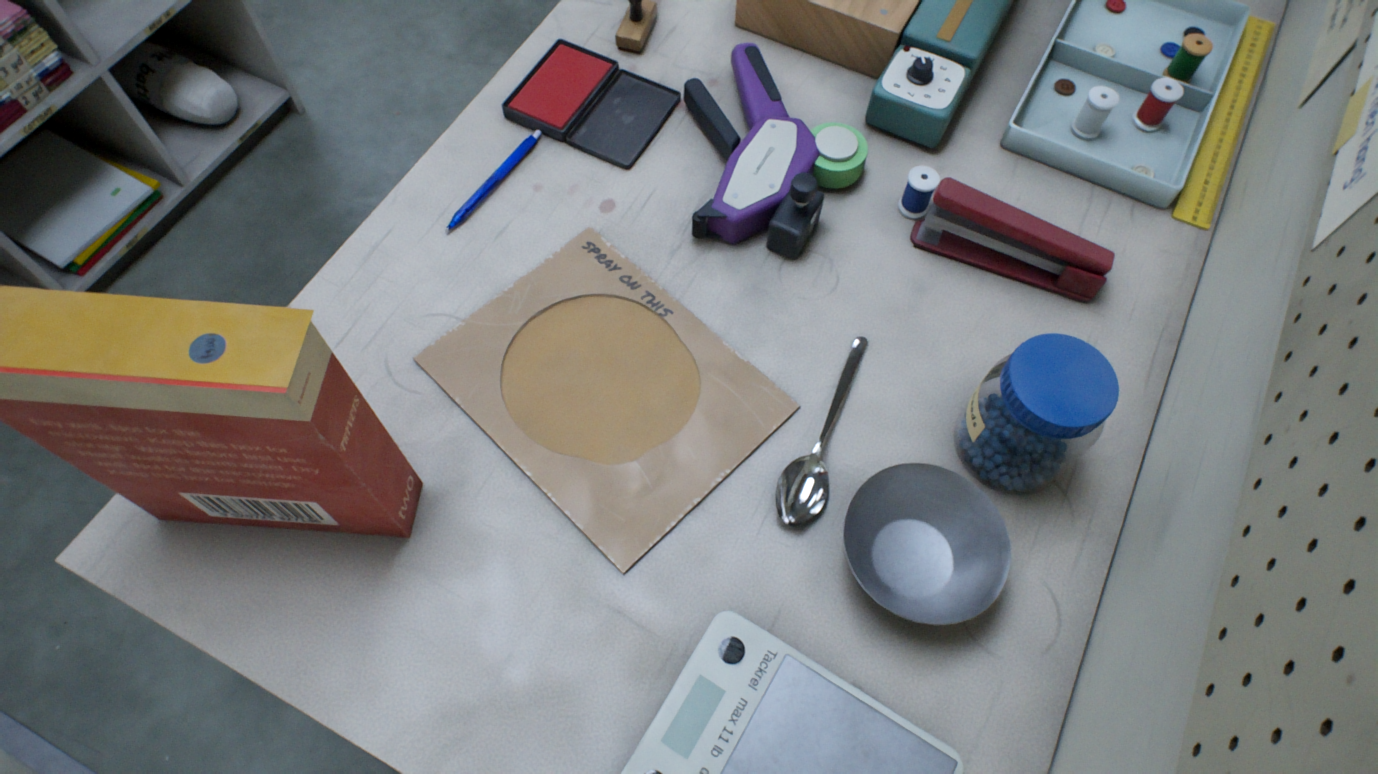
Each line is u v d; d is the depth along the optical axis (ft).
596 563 2.150
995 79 2.962
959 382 2.409
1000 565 2.028
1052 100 2.906
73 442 1.752
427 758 1.938
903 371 2.422
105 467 1.870
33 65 4.922
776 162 2.599
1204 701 1.175
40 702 4.754
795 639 2.072
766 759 1.860
